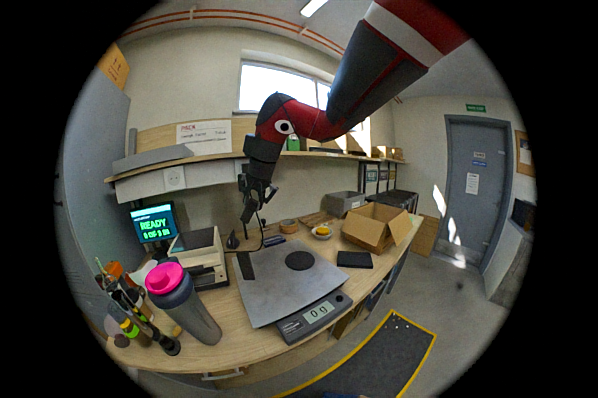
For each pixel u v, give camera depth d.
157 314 0.176
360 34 0.054
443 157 1.089
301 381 0.370
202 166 0.418
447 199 1.128
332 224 0.826
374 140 1.360
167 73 0.322
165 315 0.188
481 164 0.604
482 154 0.553
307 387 0.317
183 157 0.355
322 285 0.331
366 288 0.339
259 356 0.162
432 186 1.327
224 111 0.597
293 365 0.438
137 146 0.354
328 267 0.402
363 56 0.075
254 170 0.343
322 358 0.549
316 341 0.611
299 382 0.362
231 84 0.563
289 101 0.257
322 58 0.794
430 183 1.349
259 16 0.322
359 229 0.526
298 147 0.589
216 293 0.331
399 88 0.091
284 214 0.936
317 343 0.594
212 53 0.416
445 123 0.898
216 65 0.469
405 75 0.067
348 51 0.085
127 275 0.197
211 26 0.288
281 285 0.339
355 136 0.971
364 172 1.296
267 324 0.237
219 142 0.602
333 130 0.245
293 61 0.710
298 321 0.235
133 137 0.311
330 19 0.358
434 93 0.826
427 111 1.079
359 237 0.512
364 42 0.059
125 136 0.294
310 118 0.268
